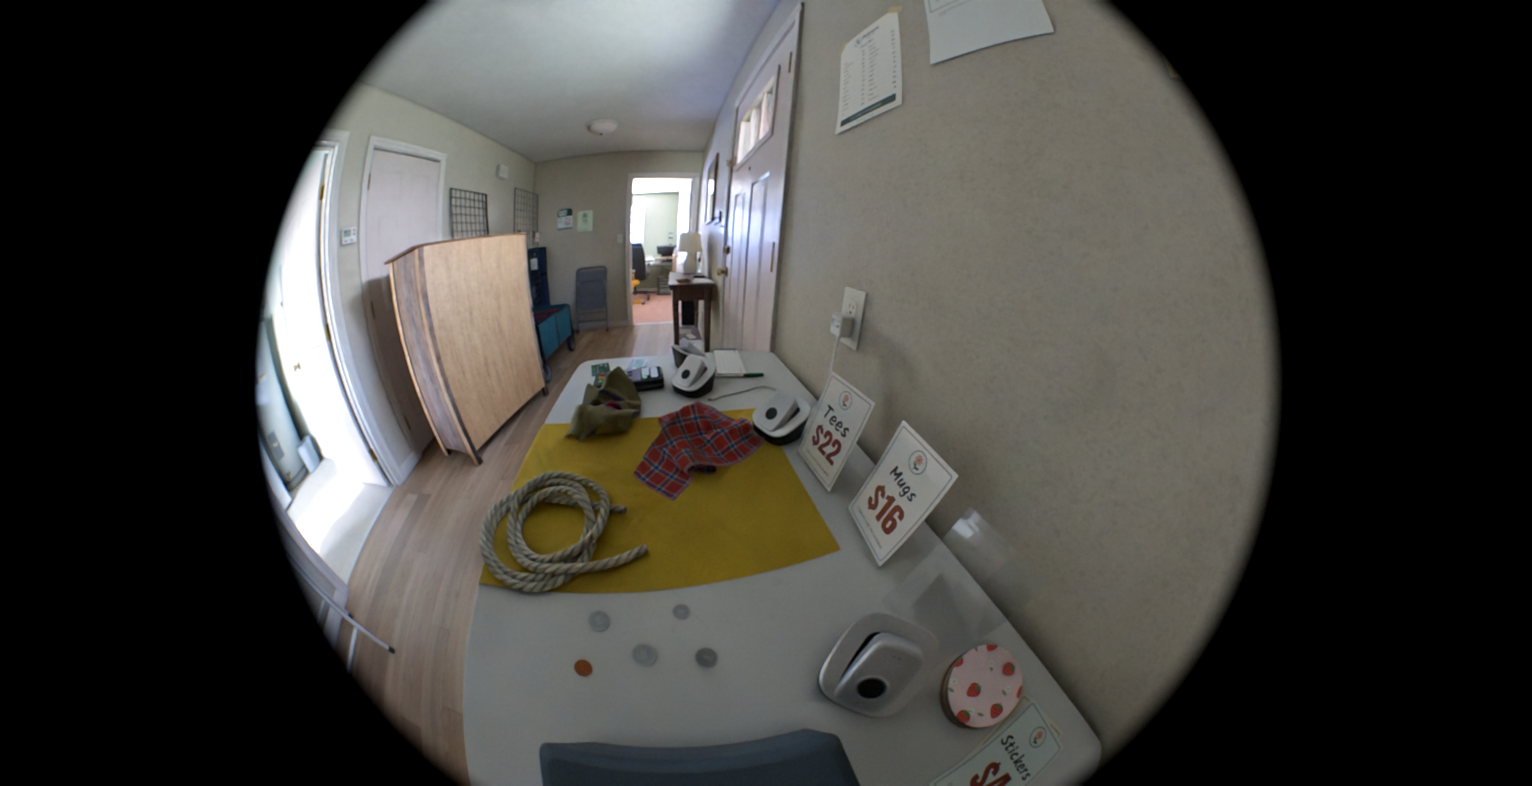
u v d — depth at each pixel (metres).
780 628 0.221
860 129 0.406
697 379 0.631
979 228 0.256
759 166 0.983
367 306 0.454
